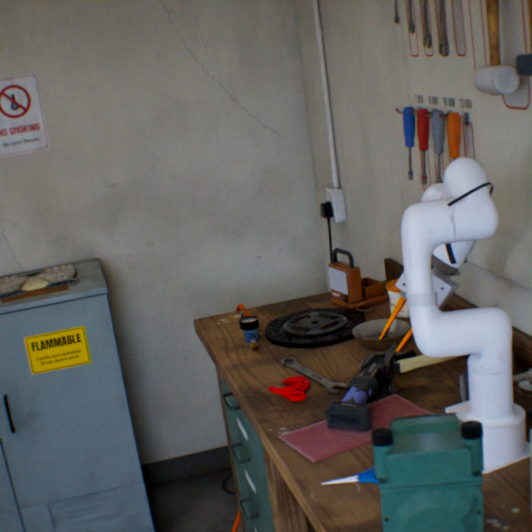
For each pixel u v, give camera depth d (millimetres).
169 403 3363
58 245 3107
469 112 1906
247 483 2397
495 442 1480
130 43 3008
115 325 3233
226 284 3313
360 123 2698
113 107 3045
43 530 2867
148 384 3322
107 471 2879
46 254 3103
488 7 1633
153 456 3398
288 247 3345
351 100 2736
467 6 1810
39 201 3052
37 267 3104
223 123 3165
